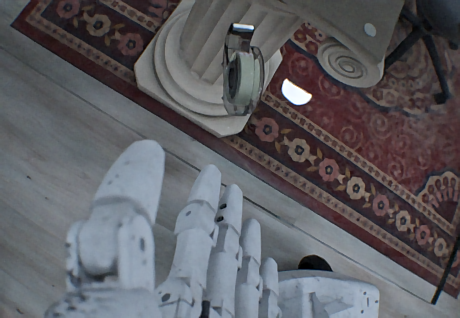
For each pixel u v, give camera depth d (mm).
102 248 69
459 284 1460
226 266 158
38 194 1048
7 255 998
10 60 1055
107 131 1126
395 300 1352
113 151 1125
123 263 67
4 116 1037
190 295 121
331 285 906
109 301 60
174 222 1155
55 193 1063
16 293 990
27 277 1009
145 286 71
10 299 981
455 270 1455
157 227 1139
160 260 1130
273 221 1243
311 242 1273
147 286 72
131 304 61
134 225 71
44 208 1049
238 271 177
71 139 1093
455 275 1454
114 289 64
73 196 1078
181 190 1171
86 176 1095
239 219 188
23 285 1001
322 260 1121
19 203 1028
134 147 96
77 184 1085
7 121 1039
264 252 1224
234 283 157
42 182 1055
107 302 59
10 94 1048
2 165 1023
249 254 185
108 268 70
